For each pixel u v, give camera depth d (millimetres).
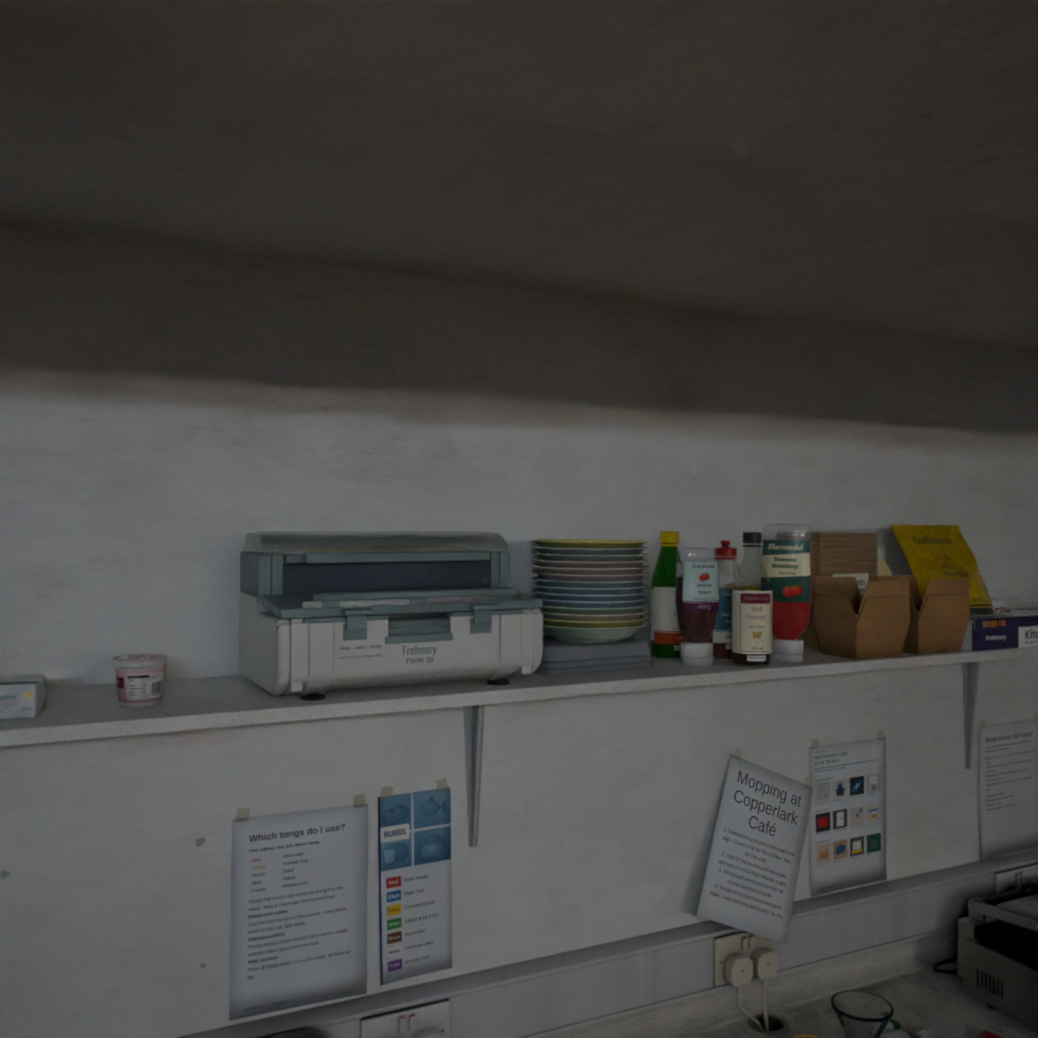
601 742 1758
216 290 1458
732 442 1889
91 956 1383
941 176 669
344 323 1545
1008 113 565
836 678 2009
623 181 1151
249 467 1480
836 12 454
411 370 1596
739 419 1896
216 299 1458
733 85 531
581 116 573
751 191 1183
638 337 1792
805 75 518
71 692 1320
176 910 1434
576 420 1734
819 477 1988
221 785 1462
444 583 1453
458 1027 1582
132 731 1145
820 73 516
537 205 1242
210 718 1184
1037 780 2284
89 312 1381
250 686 1376
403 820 1588
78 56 846
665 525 1819
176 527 1433
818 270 1556
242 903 1474
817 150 623
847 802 2019
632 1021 1779
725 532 1881
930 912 2064
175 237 1394
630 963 1729
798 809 1930
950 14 455
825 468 1995
